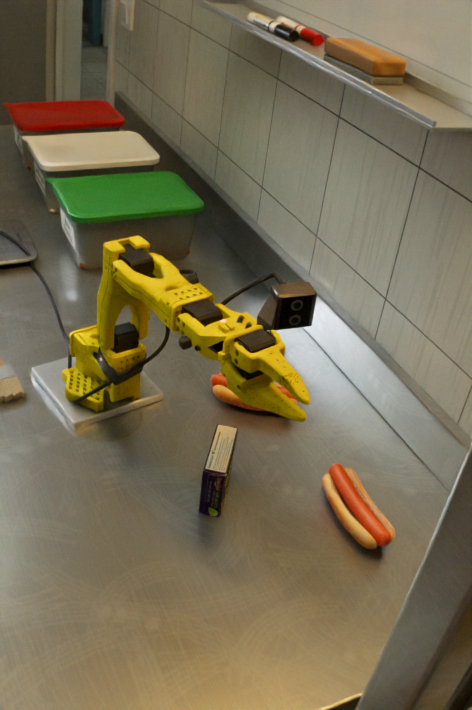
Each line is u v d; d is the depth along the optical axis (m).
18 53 2.690
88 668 0.693
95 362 0.980
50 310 1.196
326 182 1.142
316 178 1.166
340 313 1.142
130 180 1.388
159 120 1.751
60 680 0.678
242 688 0.696
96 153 1.485
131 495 0.889
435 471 0.978
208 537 0.850
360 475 0.967
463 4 0.787
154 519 0.863
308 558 0.842
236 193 1.436
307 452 0.992
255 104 1.307
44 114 1.655
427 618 0.354
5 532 0.816
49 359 1.089
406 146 0.954
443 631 0.343
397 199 0.991
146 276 0.810
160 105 1.730
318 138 1.141
